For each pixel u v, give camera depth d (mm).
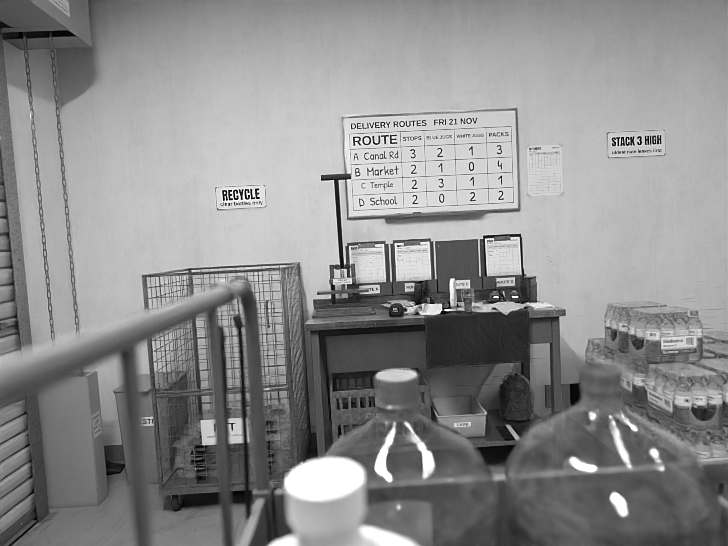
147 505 378
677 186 2841
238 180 2767
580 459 2561
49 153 2587
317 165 2774
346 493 358
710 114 2820
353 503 364
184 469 2210
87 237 2762
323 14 2723
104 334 322
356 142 2757
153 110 2729
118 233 2766
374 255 2801
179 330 2810
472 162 2783
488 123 2772
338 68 2744
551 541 843
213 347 589
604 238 2848
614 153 2814
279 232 2791
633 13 2772
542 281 2853
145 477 377
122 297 2789
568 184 2822
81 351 291
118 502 2367
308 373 2847
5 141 2140
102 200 2752
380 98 2761
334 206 2791
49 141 2593
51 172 2596
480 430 2470
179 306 462
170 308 443
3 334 2104
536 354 2879
